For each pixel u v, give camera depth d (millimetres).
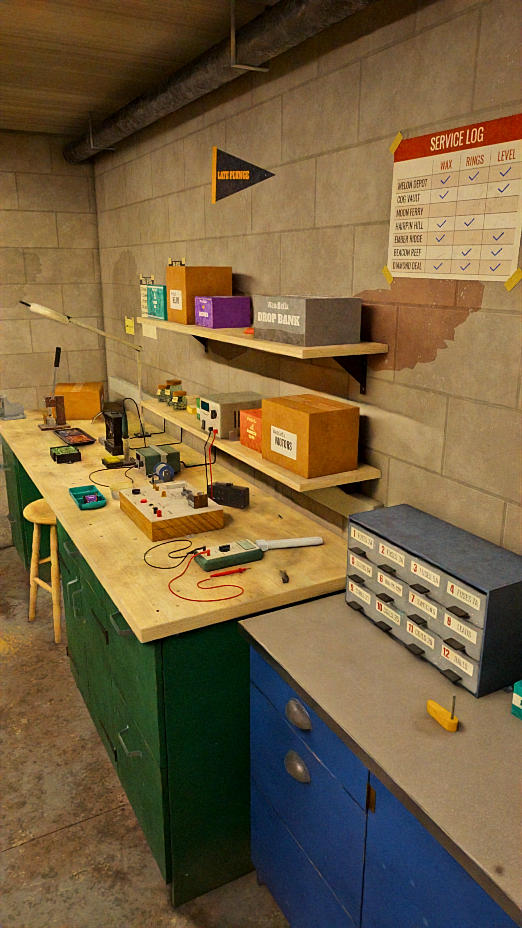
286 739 1565
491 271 1416
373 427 1856
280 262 2179
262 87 2132
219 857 1870
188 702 1682
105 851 2016
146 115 2640
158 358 3349
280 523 2188
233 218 2430
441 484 1643
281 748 1596
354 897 1378
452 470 1603
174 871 1803
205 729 1730
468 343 1503
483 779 1146
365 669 1460
